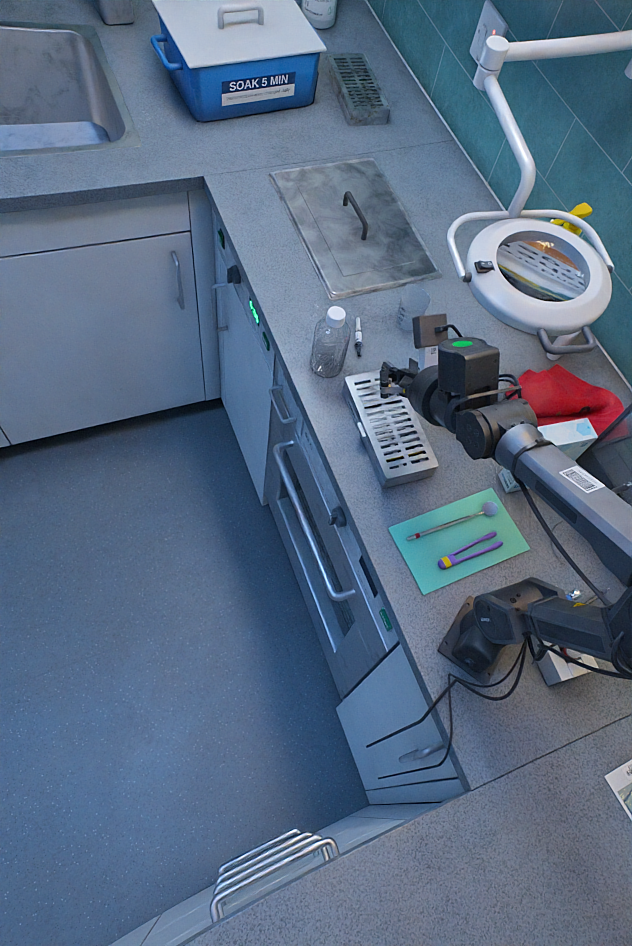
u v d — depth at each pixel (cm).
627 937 75.9
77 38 144.0
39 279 137.8
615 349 117.6
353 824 125.7
